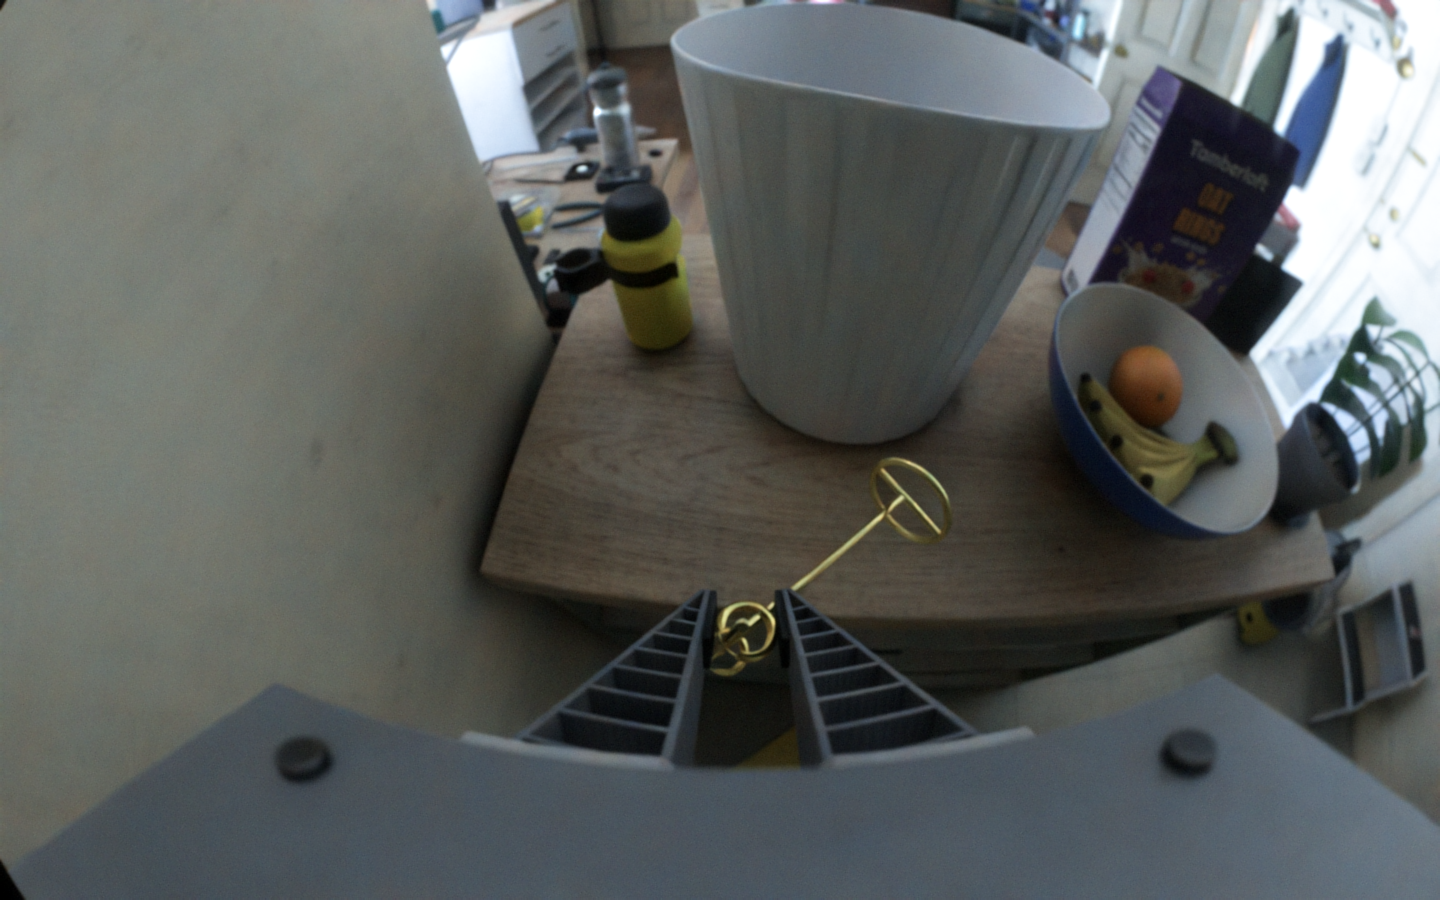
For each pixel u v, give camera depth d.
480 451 0.388
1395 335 0.147
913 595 0.333
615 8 3.649
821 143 0.183
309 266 0.192
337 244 0.209
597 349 0.471
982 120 0.152
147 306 0.101
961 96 0.312
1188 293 0.401
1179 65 1.372
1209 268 0.365
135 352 0.098
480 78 1.913
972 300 0.251
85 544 0.073
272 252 0.165
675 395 0.437
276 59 0.127
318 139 0.174
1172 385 0.326
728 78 0.180
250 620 0.159
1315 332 1.165
